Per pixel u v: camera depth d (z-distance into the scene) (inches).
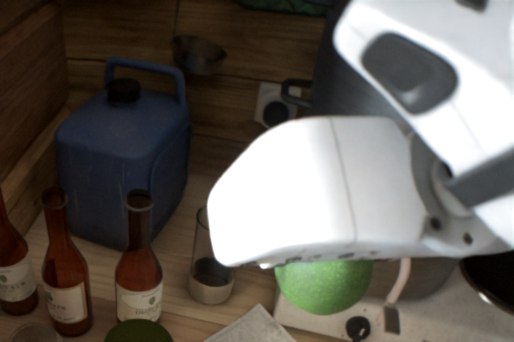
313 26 25.20
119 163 25.51
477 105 4.87
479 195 5.40
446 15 4.83
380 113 16.72
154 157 25.95
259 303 28.06
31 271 26.19
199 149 34.43
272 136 7.00
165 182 28.99
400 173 6.89
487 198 5.35
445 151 5.59
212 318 27.48
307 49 26.36
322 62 18.71
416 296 23.10
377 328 24.52
